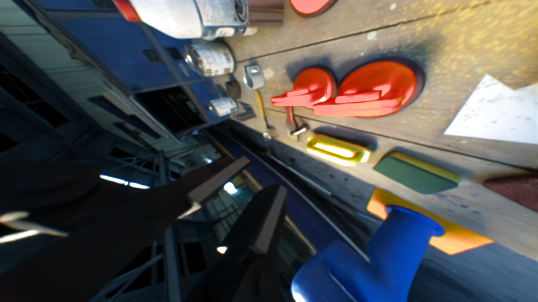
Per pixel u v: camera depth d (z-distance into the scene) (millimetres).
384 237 346
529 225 181
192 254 6068
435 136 195
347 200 1958
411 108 195
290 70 313
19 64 5932
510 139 149
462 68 143
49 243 3324
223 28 265
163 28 229
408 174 231
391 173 254
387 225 374
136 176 7700
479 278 1150
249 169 1980
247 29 293
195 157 8910
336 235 1561
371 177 336
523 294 965
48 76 6615
